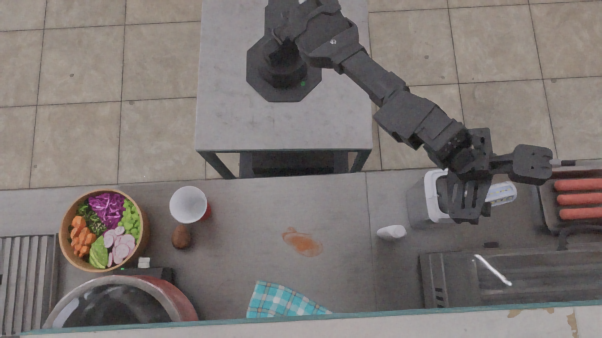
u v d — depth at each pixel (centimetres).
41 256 96.0
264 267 97.1
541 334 38.7
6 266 95.6
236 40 115.5
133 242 91.8
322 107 111.1
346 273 96.6
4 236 97.0
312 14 70.4
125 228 92.4
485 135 63.9
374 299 95.3
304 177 101.5
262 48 98.3
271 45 95.9
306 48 71.2
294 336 38.9
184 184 101.5
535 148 55.7
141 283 78.2
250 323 39.2
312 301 95.2
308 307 94.9
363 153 113.3
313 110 110.9
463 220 60.9
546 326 38.9
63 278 97.0
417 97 57.7
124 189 101.4
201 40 115.7
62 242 91.6
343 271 96.7
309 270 96.8
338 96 111.7
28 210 100.5
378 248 97.7
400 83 61.4
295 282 96.3
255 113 110.9
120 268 97.3
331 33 71.8
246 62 113.1
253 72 112.5
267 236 98.6
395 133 58.8
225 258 97.6
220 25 116.6
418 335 38.8
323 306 95.1
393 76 62.5
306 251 97.8
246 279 96.5
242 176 174.5
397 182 101.1
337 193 100.6
